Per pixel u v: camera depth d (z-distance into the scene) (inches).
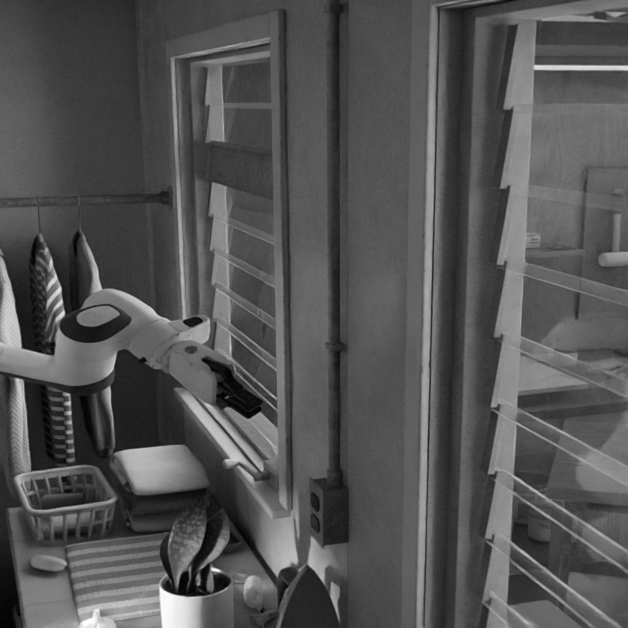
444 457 50.30
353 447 60.08
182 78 95.52
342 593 64.74
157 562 80.87
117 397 119.16
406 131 48.67
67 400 96.70
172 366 66.89
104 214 113.08
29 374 67.78
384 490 56.09
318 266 62.70
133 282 116.09
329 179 56.88
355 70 53.90
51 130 109.05
